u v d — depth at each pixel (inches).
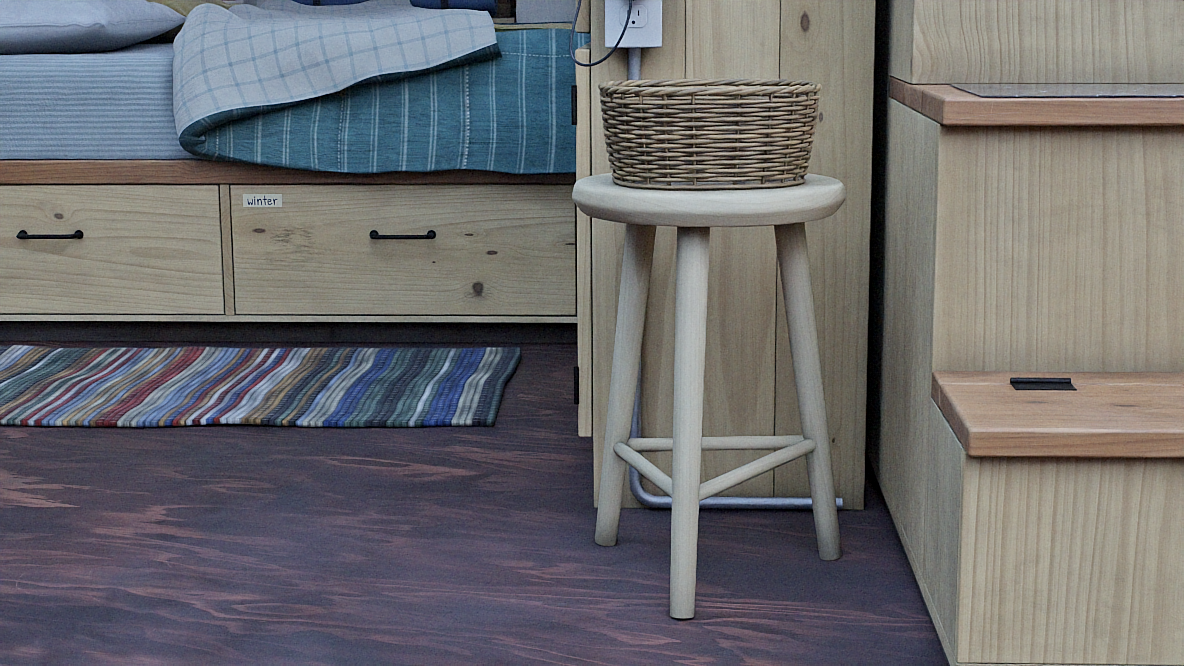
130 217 133.23
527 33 130.74
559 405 114.86
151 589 79.87
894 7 85.52
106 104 132.09
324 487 96.17
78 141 132.65
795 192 74.00
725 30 87.17
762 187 75.43
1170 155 70.20
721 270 89.42
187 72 128.88
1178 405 66.00
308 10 177.79
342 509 92.07
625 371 83.04
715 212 72.76
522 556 84.26
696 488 75.29
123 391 118.54
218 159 130.57
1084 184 70.59
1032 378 69.66
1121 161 70.34
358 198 132.09
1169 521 63.90
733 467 91.32
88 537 87.55
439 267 132.77
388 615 76.39
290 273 133.43
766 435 90.91
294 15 151.94
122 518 90.69
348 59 127.45
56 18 133.07
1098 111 69.17
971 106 69.38
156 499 94.06
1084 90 72.48
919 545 75.78
